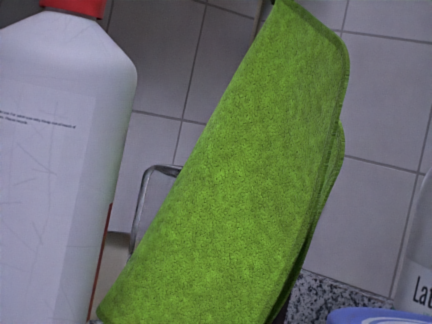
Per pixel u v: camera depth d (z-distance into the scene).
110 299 0.576
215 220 0.551
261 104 0.546
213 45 0.885
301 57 0.529
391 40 0.820
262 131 0.544
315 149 0.519
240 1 0.900
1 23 0.717
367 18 0.839
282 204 0.536
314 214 0.527
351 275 0.825
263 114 0.545
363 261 0.818
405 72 0.808
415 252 0.563
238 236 0.546
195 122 0.888
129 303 0.564
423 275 0.547
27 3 0.730
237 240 0.546
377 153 0.819
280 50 0.541
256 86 0.548
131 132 0.834
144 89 0.835
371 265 0.812
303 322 0.841
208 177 0.555
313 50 0.520
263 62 0.547
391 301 0.795
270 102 0.543
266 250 0.539
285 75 0.538
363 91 0.835
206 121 0.899
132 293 0.565
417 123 0.795
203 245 0.552
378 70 0.826
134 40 0.815
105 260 0.853
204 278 0.550
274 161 0.540
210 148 0.558
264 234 0.541
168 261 0.558
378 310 0.479
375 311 0.475
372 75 0.830
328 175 0.513
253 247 0.543
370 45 0.834
